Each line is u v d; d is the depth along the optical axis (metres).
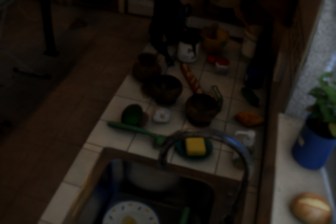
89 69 3.088
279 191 0.847
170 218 1.216
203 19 1.810
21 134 2.445
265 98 1.486
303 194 0.793
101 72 3.070
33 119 2.569
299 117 1.069
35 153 2.327
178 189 1.190
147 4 3.795
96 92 2.858
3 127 2.479
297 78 0.978
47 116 2.605
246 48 1.652
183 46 1.572
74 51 3.290
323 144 0.839
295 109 1.054
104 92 2.866
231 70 1.620
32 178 2.171
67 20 3.750
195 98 1.352
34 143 2.393
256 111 1.416
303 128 0.879
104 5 3.992
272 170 0.986
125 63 3.196
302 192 0.848
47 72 3.015
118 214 1.201
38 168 2.236
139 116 1.244
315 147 0.854
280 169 0.901
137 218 1.197
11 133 2.445
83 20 3.768
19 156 2.293
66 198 1.041
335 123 0.851
